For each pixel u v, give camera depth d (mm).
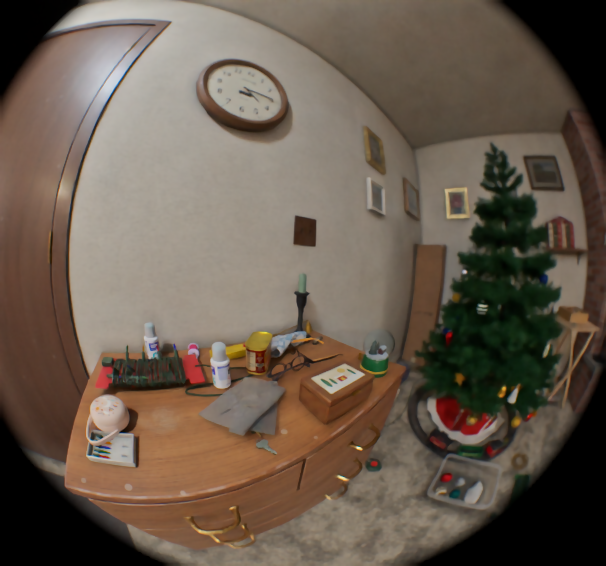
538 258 351
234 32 457
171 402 255
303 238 749
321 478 236
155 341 383
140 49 242
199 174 502
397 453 525
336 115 882
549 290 303
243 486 123
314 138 780
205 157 507
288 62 664
